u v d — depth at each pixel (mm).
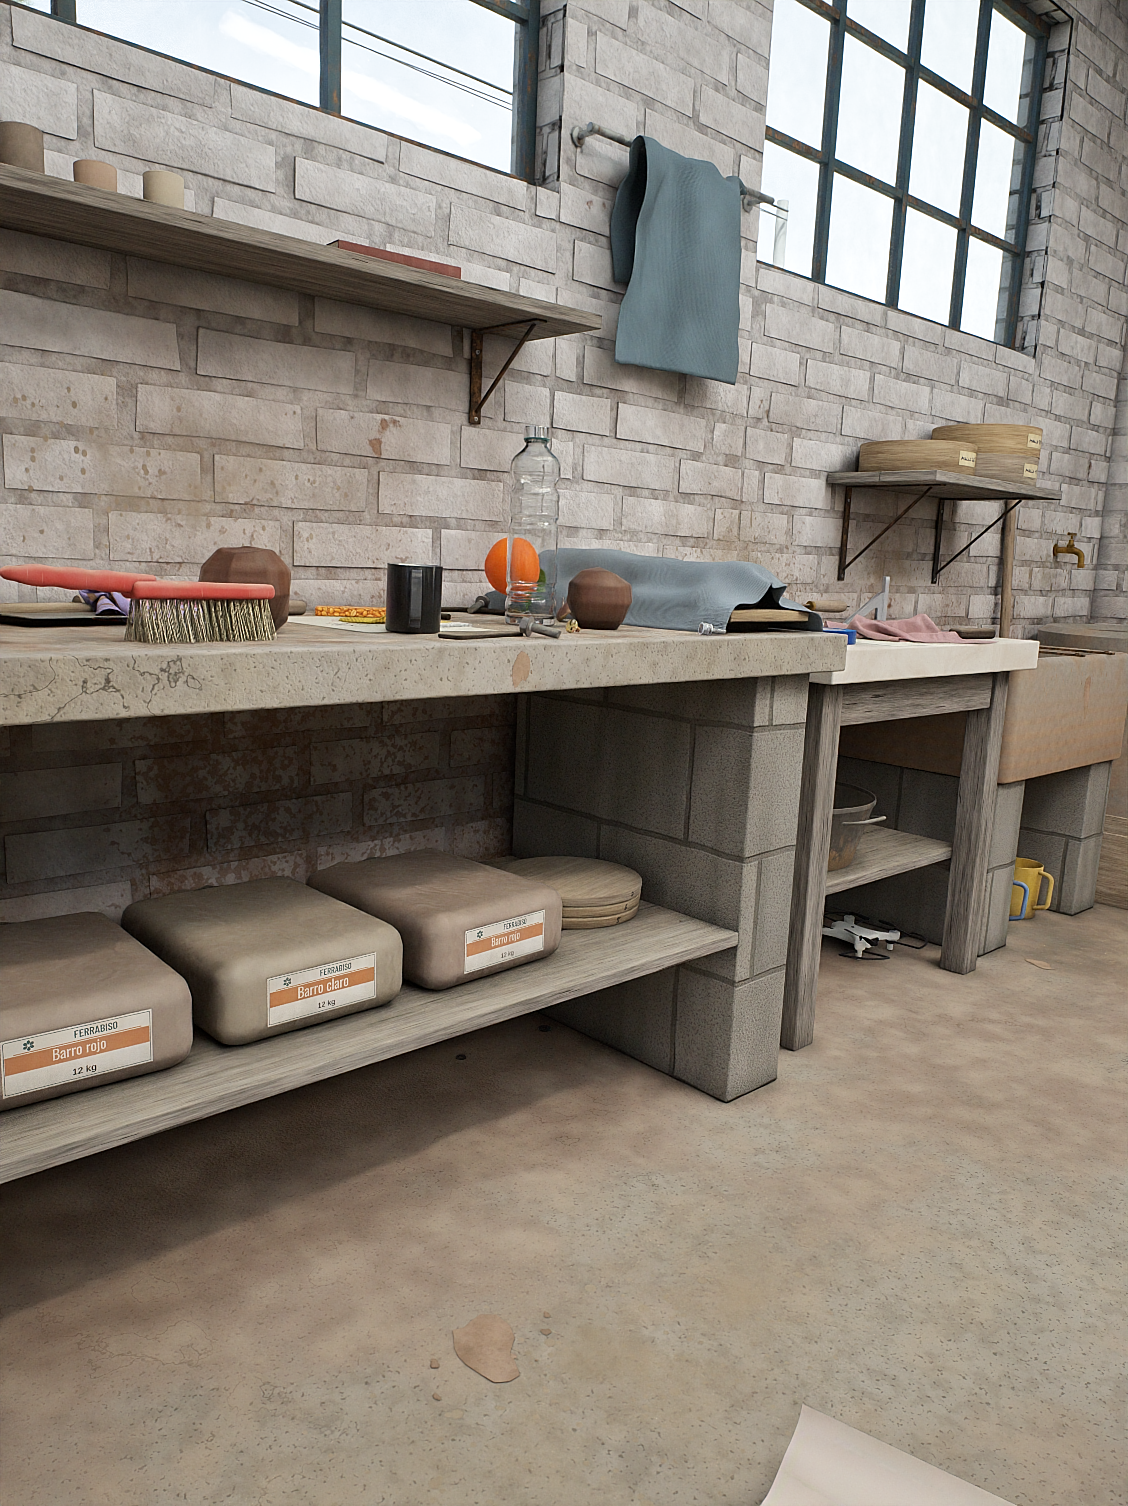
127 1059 1191
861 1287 1391
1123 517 3899
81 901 1674
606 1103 1835
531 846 2155
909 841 2538
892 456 2672
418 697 1239
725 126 2342
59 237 1489
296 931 1386
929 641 2152
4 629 1208
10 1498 1034
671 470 2397
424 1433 1131
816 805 1978
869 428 2876
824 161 2701
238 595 1175
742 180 2403
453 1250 1430
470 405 2007
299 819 1908
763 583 1702
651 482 2362
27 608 1305
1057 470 3640
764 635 1678
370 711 1973
